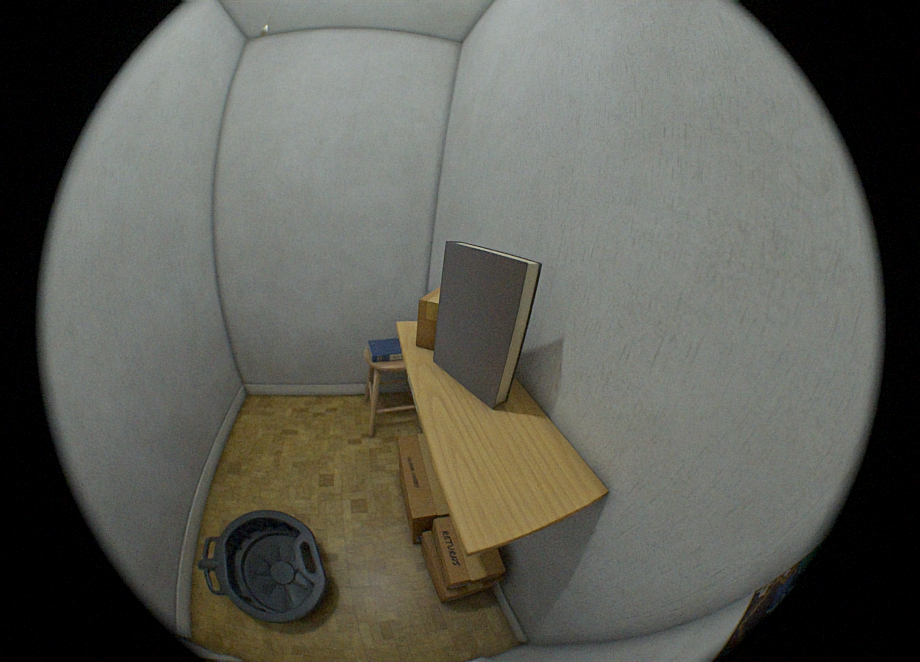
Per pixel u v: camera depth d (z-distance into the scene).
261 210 0.958
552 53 0.333
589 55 0.252
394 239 1.273
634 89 0.209
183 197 0.567
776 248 0.103
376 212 1.182
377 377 1.212
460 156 0.908
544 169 0.445
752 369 0.136
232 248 0.966
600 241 0.340
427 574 0.648
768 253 0.113
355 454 1.143
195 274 0.772
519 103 0.489
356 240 1.208
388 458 1.166
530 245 0.516
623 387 0.305
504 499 0.291
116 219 0.220
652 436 0.249
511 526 0.252
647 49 0.151
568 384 0.415
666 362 0.242
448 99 1.014
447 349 0.545
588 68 0.268
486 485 0.311
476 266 0.438
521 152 0.514
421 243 1.329
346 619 0.399
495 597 0.571
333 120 0.895
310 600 0.363
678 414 0.218
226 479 0.734
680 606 0.098
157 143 0.288
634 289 0.289
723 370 0.169
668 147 0.198
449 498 0.286
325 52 0.676
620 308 0.313
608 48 0.210
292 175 0.948
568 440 0.403
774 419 0.101
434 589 0.590
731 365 0.160
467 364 0.501
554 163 0.415
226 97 0.568
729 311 0.165
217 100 0.514
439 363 0.578
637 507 0.243
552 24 0.293
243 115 0.681
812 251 0.062
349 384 1.532
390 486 1.015
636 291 0.286
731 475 0.132
